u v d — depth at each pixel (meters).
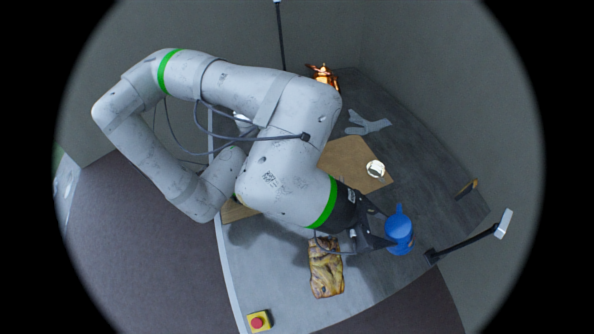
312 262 0.525
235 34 1.090
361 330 1.042
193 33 0.964
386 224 0.415
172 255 1.442
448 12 0.575
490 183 0.700
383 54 1.243
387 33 1.096
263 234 0.715
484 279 0.724
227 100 0.303
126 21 0.645
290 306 0.547
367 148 0.944
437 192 0.765
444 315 0.968
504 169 0.594
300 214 0.263
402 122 1.064
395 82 1.252
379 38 1.199
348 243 0.674
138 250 1.442
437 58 0.811
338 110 0.279
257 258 0.658
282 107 0.255
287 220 0.277
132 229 1.582
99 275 1.170
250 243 0.694
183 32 0.927
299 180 0.252
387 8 0.962
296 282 0.599
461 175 0.806
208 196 0.550
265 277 0.613
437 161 0.873
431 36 0.772
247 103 0.281
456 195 0.717
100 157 2.374
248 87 0.271
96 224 1.579
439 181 0.799
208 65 0.300
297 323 0.509
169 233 1.577
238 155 0.639
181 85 0.315
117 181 2.011
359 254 0.644
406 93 1.186
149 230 1.587
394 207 0.745
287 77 0.264
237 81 0.279
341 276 0.494
